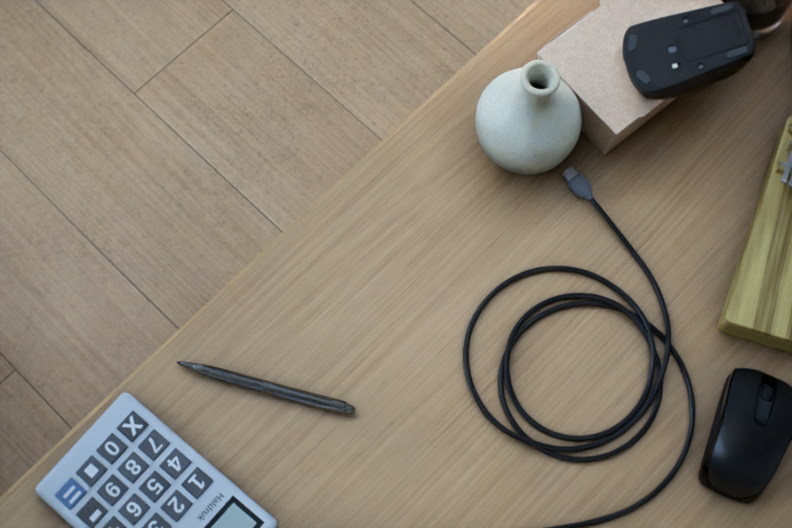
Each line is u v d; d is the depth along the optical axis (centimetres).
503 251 103.7
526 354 101.0
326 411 98.9
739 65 99.9
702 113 108.6
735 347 101.8
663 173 106.6
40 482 94.7
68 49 191.2
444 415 99.1
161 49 191.7
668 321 101.6
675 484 97.9
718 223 105.3
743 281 100.8
